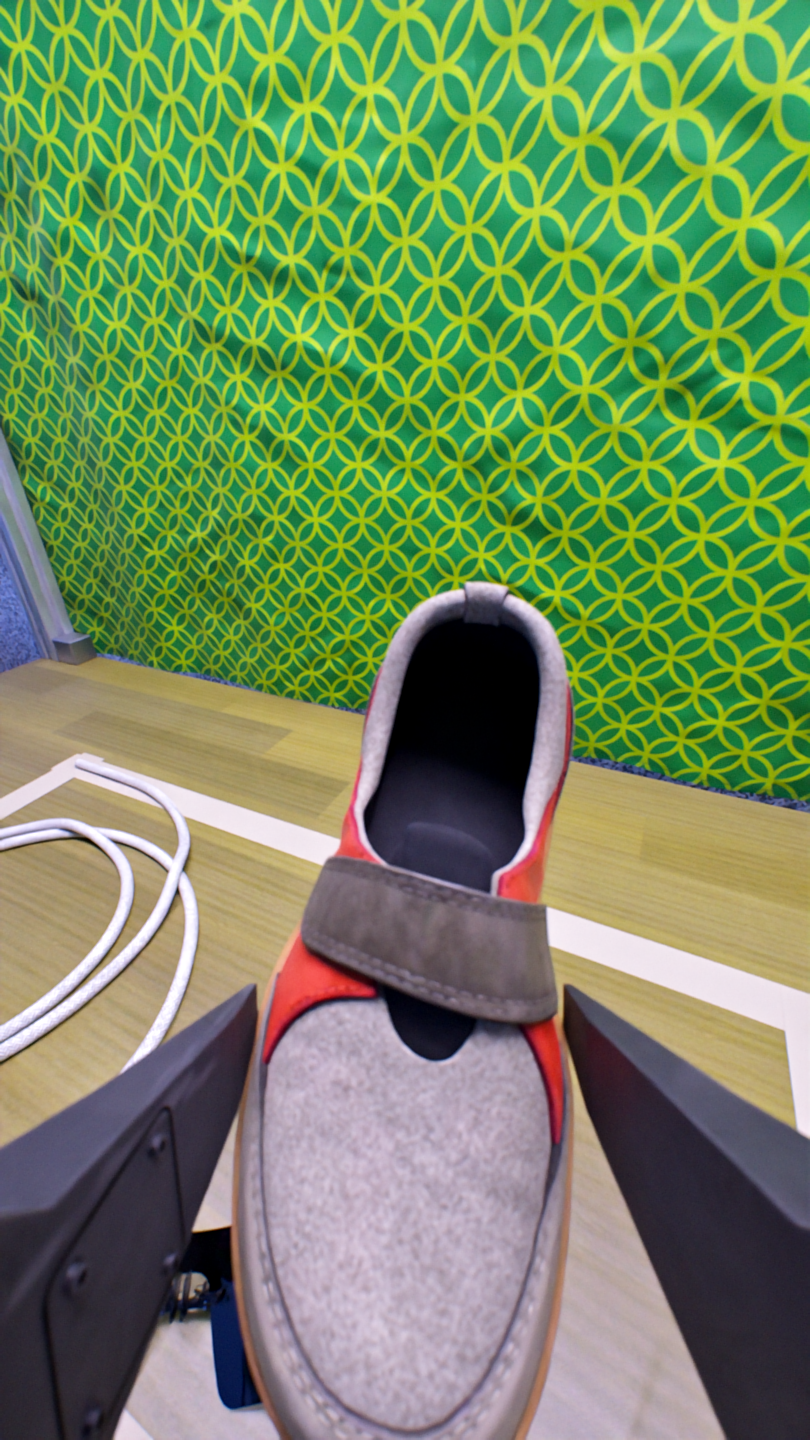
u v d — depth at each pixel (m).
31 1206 0.059
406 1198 0.082
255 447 0.538
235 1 0.391
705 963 0.335
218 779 0.527
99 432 0.620
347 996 0.091
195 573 0.666
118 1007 0.323
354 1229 0.082
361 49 0.375
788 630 0.408
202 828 0.463
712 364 0.364
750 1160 0.064
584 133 0.340
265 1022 0.107
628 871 0.404
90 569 0.755
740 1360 0.065
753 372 0.358
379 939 0.088
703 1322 0.071
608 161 0.339
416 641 0.117
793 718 0.438
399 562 0.537
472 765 0.143
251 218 0.445
